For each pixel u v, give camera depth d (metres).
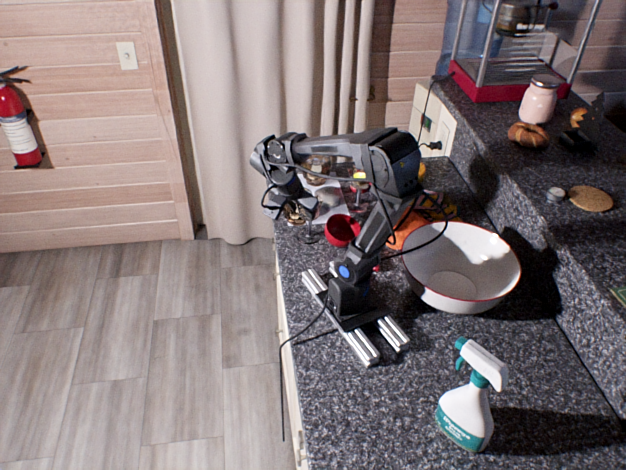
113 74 2.130
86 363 2.140
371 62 2.266
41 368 2.115
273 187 1.095
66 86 2.132
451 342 1.121
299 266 1.294
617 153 1.363
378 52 2.245
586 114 1.361
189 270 2.574
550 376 1.058
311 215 1.233
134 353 2.184
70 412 1.967
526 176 1.267
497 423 0.975
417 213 1.429
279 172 1.104
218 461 1.835
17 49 2.007
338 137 0.933
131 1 1.961
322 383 1.036
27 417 1.946
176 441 1.889
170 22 2.120
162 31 2.091
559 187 1.234
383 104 2.410
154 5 1.966
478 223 1.440
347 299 1.094
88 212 2.555
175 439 1.895
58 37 2.002
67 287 2.467
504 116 1.509
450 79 1.703
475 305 1.087
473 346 0.828
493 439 0.950
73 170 2.391
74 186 2.447
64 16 1.956
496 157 1.332
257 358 2.178
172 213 2.636
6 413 1.956
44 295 2.425
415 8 2.139
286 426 1.944
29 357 2.155
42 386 2.051
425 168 1.651
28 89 2.115
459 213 1.457
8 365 2.122
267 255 2.670
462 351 0.836
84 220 2.582
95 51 2.058
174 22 2.123
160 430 1.920
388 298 1.216
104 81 2.143
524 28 1.429
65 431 1.907
